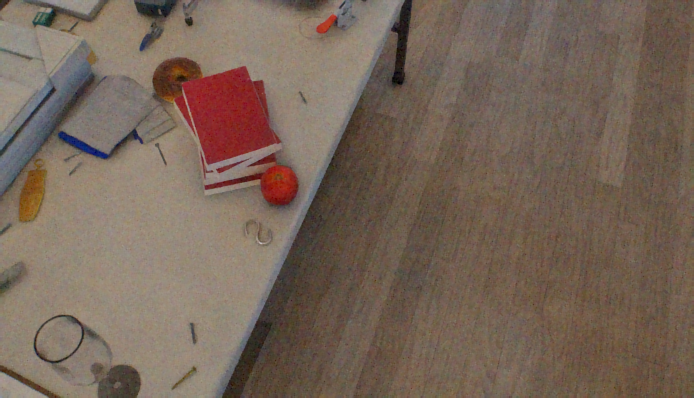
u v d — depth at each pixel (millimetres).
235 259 947
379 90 2124
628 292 1724
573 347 1636
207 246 959
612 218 1855
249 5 1261
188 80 1136
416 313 1684
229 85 1035
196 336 880
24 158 1030
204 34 1214
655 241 1814
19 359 859
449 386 1577
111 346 871
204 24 1229
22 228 972
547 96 2118
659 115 2077
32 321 889
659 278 1749
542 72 2179
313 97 1128
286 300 1700
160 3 1213
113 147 1039
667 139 2022
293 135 1079
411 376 1590
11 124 982
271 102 1120
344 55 1187
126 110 1084
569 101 2107
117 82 1118
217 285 923
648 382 1588
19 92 1015
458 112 2074
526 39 2269
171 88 1101
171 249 955
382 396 1562
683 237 1822
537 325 1669
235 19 1238
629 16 2343
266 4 1263
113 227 975
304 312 1682
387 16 1248
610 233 1827
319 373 1591
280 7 1259
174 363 858
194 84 1036
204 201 1003
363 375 1590
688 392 1575
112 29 1219
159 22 1231
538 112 2078
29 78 1035
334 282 1731
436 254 1782
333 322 1667
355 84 1146
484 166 1954
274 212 994
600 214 1862
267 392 1564
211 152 959
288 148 1064
